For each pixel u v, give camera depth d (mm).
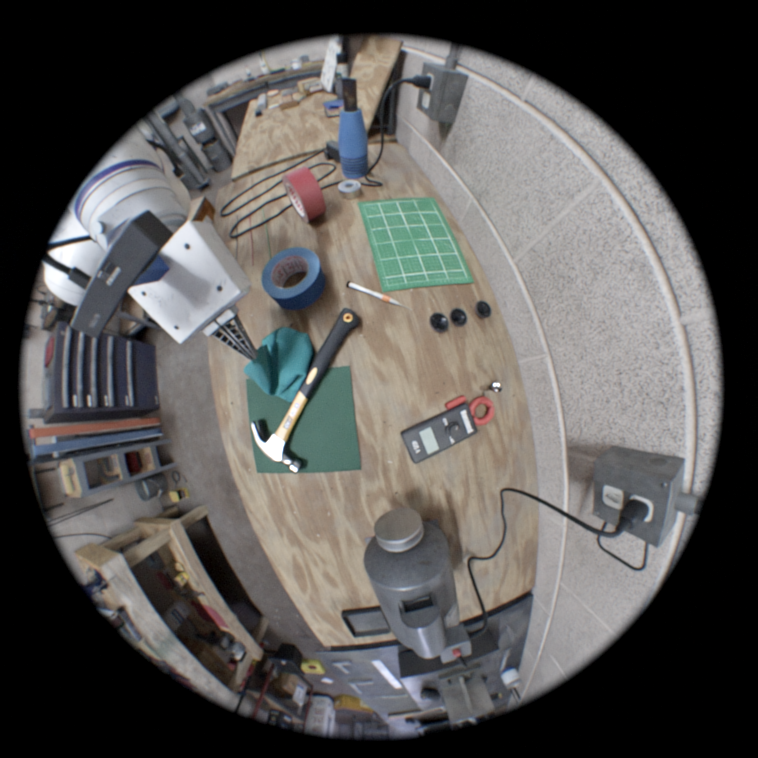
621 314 129
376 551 234
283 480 328
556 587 242
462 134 209
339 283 350
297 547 319
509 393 339
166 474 1186
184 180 1210
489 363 342
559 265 192
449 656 128
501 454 332
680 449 72
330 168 375
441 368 341
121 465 716
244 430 333
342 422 331
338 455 328
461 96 144
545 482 314
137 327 1060
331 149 331
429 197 367
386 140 392
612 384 161
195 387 1234
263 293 349
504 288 326
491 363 342
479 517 324
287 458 308
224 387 337
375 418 335
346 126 231
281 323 345
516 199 204
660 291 76
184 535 843
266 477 328
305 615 304
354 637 282
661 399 96
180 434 1210
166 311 139
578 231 142
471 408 316
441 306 348
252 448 331
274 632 1085
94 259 91
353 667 287
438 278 348
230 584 1124
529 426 335
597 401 188
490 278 355
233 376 339
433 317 334
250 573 1140
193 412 1222
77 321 57
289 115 409
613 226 97
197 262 124
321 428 331
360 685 277
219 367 340
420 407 337
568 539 237
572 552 220
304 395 313
